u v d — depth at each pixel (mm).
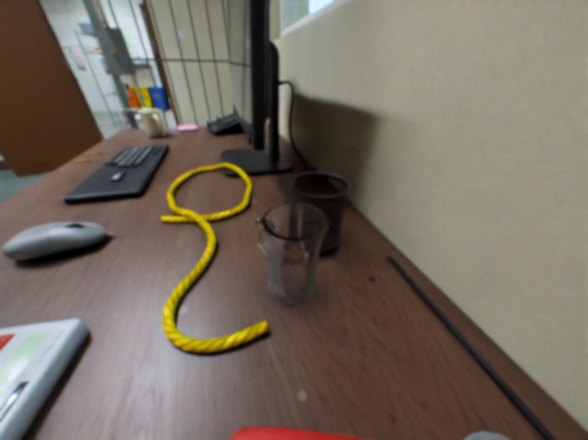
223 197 466
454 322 236
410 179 299
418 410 174
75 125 2390
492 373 191
